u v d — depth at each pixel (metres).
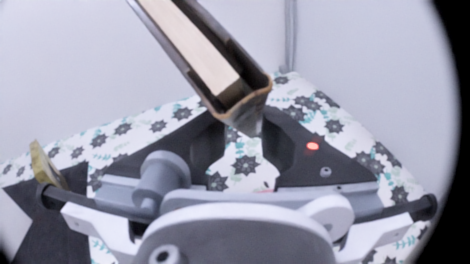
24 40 0.434
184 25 0.067
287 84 0.735
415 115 0.340
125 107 0.683
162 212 0.055
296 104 0.644
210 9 0.600
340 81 0.579
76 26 0.489
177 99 0.734
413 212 0.053
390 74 0.390
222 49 0.070
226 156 0.525
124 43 0.572
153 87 0.680
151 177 0.061
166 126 0.639
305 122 0.579
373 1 0.357
